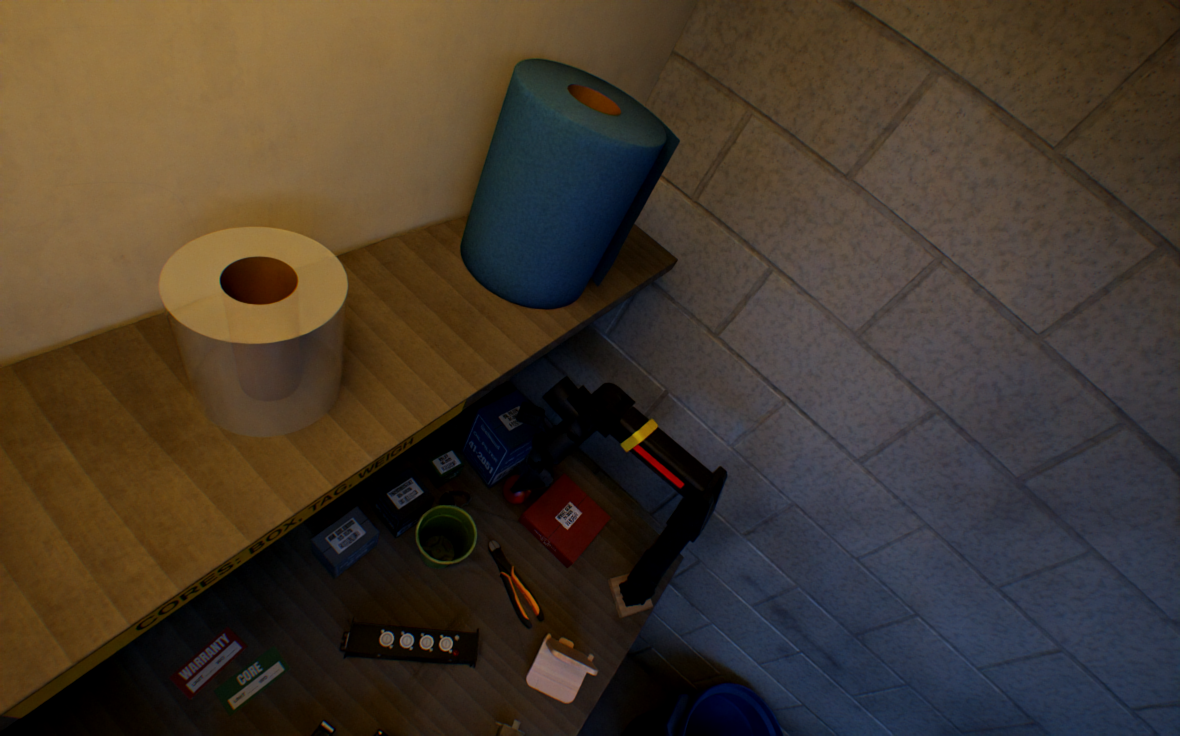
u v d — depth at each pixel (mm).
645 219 974
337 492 374
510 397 1065
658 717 1494
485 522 1049
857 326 834
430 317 520
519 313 585
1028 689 940
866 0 621
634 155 468
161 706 626
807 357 913
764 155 796
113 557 271
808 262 835
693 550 1338
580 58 622
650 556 929
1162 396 619
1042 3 523
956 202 671
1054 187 597
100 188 293
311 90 370
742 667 1466
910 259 741
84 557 264
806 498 1055
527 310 595
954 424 812
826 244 805
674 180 904
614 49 666
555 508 1104
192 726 629
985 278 691
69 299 322
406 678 795
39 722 555
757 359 974
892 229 737
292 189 423
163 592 273
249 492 333
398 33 395
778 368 957
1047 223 618
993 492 817
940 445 839
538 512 1079
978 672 995
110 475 297
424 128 501
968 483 837
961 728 1089
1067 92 546
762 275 895
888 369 839
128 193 310
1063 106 555
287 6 310
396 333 486
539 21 515
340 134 423
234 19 290
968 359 753
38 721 556
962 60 593
